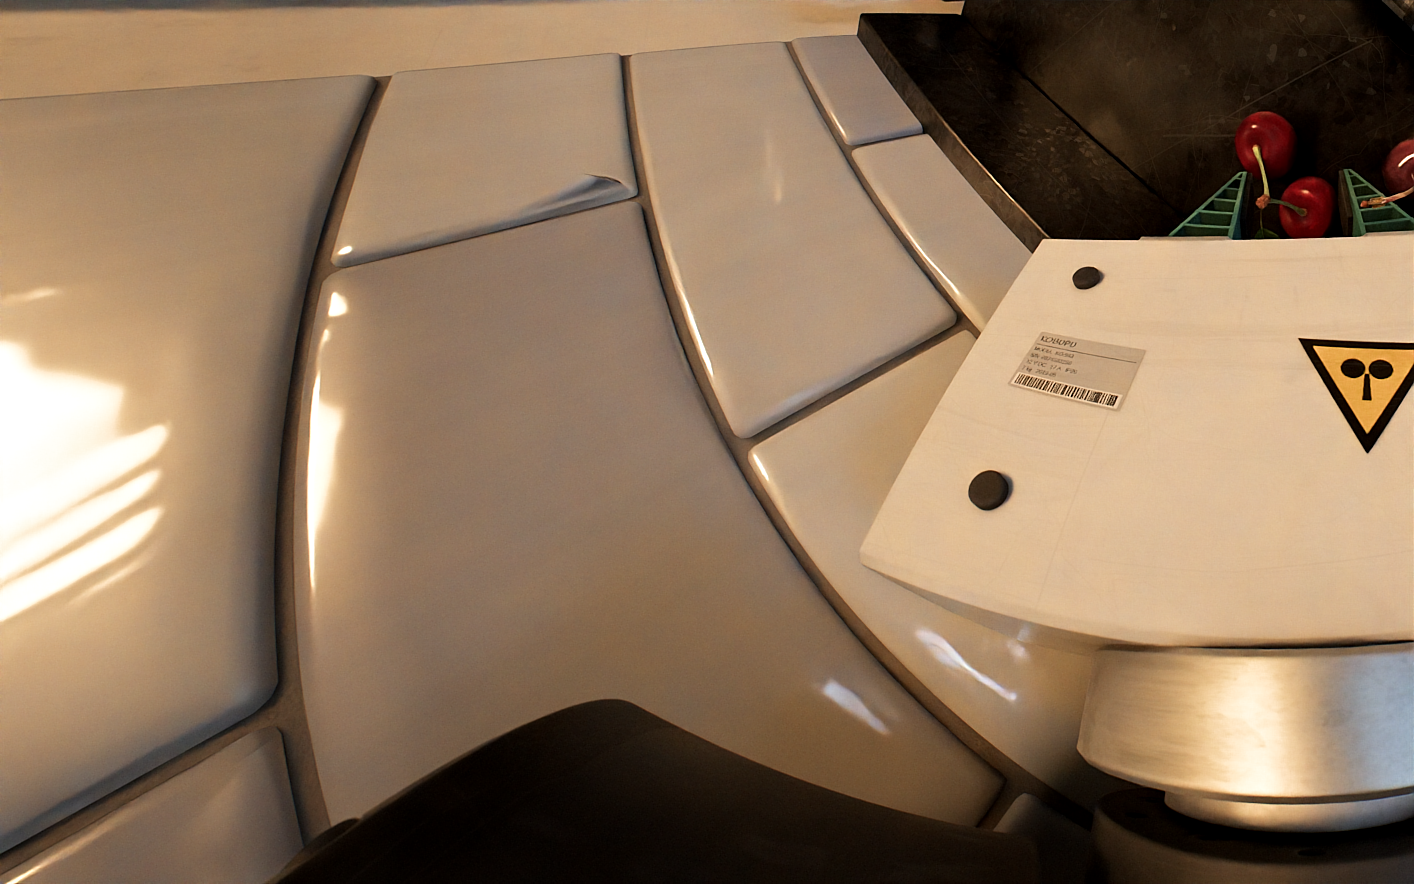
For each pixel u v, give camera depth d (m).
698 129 0.096
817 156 0.130
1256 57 0.193
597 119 0.065
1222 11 0.193
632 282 0.055
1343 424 0.063
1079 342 0.077
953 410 0.061
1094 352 0.075
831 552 0.055
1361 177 0.171
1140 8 0.206
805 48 0.161
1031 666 0.062
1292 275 0.094
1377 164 0.186
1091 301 0.087
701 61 0.111
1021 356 0.073
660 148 0.080
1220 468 0.057
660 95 0.089
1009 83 0.226
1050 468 0.055
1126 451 0.059
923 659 0.050
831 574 0.052
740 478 0.052
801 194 0.115
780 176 0.112
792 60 0.151
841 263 0.110
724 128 0.105
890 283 0.118
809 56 0.159
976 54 0.228
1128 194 0.211
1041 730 0.051
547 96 0.052
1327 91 0.186
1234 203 0.155
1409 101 0.176
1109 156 0.227
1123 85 0.218
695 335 0.063
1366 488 0.054
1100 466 0.056
